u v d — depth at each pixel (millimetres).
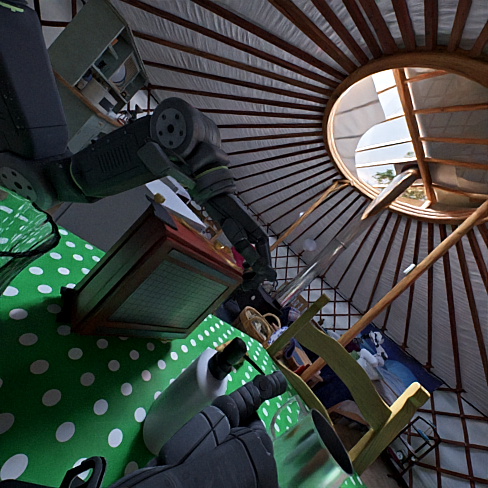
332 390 2243
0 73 222
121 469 215
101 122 1936
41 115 269
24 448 178
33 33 234
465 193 2030
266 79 2216
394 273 3253
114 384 273
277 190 4289
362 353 2773
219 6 1605
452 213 2158
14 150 281
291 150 3220
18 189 309
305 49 1743
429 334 3029
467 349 2567
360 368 710
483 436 2489
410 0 1087
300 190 3876
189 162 226
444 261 2406
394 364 3503
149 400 292
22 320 250
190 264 293
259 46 1848
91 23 1507
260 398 121
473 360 2541
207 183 223
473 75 1178
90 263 414
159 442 245
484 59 1133
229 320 2544
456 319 2572
